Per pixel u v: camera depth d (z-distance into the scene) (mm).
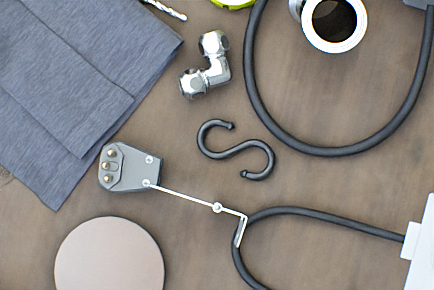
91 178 890
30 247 887
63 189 886
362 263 890
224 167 891
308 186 892
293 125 893
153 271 877
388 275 889
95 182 890
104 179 839
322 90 895
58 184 886
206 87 875
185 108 893
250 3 890
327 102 895
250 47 886
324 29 879
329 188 892
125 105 886
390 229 891
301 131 893
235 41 896
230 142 892
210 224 889
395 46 897
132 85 889
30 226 888
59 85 884
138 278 877
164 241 888
